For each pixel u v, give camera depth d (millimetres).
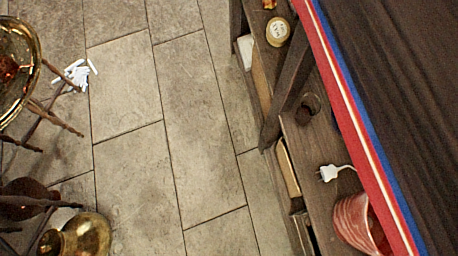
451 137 190
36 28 1408
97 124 1221
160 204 1097
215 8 1410
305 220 780
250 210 1080
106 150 1180
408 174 243
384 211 271
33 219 1096
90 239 905
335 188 633
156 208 1093
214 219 1074
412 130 226
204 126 1200
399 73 226
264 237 1044
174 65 1307
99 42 1366
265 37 776
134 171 1145
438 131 200
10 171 1164
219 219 1071
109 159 1166
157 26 1385
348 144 308
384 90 250
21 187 917
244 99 1236
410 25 204
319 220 611
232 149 1162
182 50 1333
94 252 910
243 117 1208
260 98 1073
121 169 1150
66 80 1164
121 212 1093
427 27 189
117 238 1061
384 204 269
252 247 1034
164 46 1344
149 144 1182
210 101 1238
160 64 1311
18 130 1225
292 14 798
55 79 1290
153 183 1126
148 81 1283
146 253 1040
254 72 1082
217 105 1231
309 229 946
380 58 245
